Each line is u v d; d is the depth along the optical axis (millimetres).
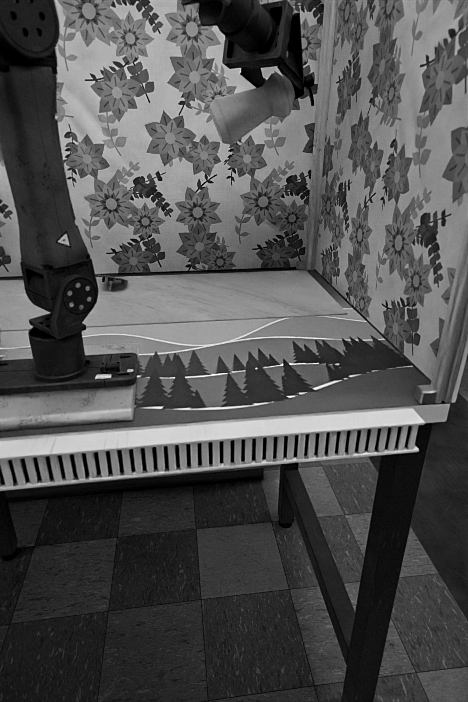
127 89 914
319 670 1065
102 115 927
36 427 538
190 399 597
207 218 1040
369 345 742
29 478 517
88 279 557
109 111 926
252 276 1054
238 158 996
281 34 680
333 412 575
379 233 762
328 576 1021
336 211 945
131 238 1036
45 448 513
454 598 1225
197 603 1204
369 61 767
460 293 529
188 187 1007
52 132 490
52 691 1028
